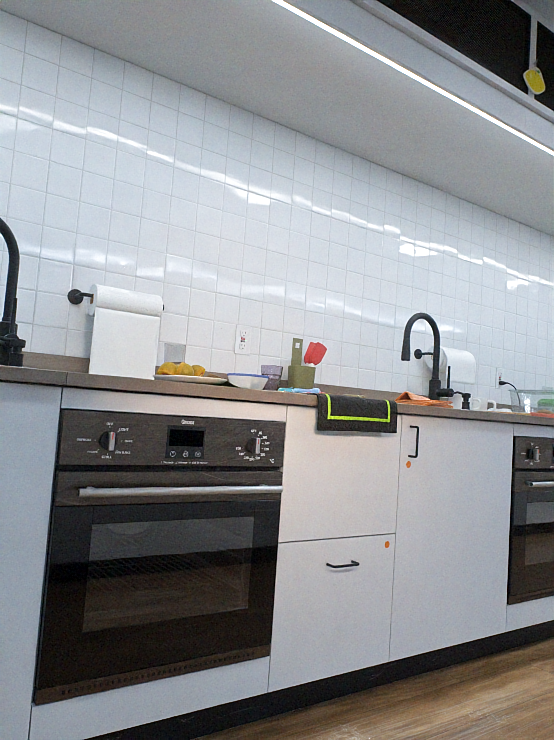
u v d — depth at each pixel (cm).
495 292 324.1
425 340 290.9
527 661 216.4
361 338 266.5
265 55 196.8
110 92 202.5
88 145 197.7
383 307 274.9
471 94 212.0
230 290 228.0
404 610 186.6
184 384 142.0
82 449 129.5
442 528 197.7
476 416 205.3
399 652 184.9
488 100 217.6
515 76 225.0
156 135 211.8
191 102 220.1
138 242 207.0
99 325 186.1
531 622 225.6
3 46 183.3
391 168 277.9
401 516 186.7
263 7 173.5
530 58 230.0
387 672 190.0
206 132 223.5
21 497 122.9
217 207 225.5
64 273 192.3
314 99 222.0
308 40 187.3
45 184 189.5
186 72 210.1
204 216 222.2
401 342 281.2
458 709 176.1
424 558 192.3
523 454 223.6
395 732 160.5
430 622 193.3
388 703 176.7
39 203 188.4
